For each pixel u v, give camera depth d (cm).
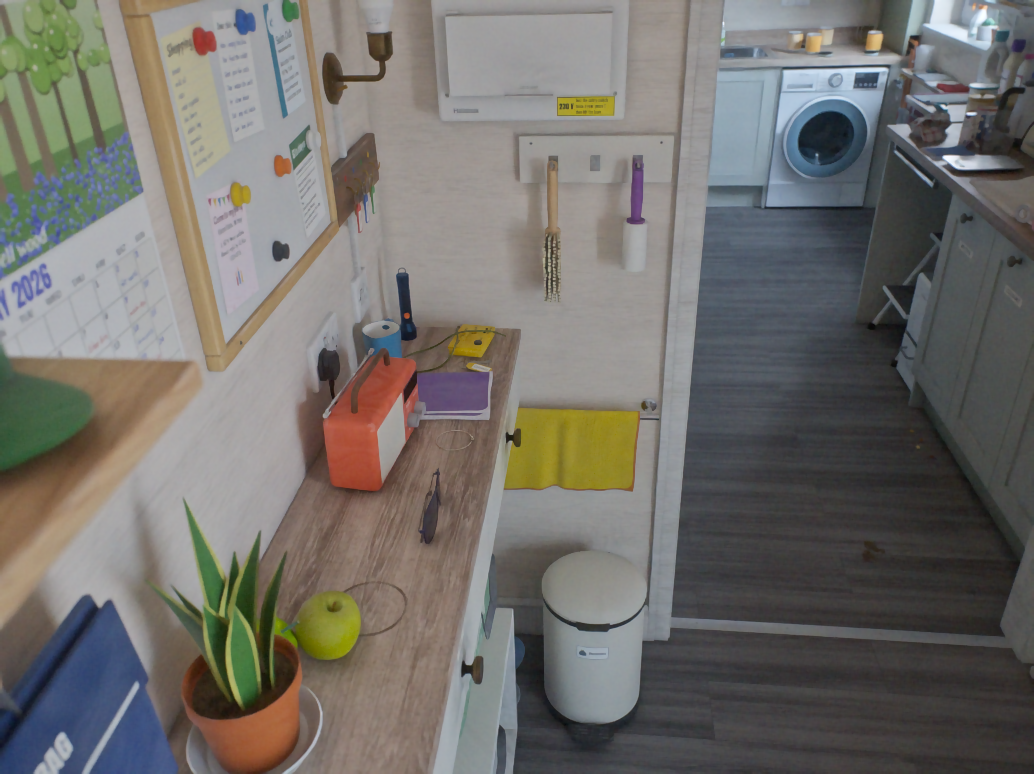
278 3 122.1
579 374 200.4
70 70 76.4
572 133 173.3
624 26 156.0
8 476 41.0
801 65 514.4
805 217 542.6
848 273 461.6
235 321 109.7
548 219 177.5
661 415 202.0
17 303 70.6
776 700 219.8
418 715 99.0
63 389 45.6
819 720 214.3
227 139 106.0
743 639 237.7
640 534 221.9
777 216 546.1
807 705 218.3
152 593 93.8
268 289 120.3
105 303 82.8
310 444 143.5
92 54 79.6
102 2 82.5
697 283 186.3
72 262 77.6
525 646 237.5
